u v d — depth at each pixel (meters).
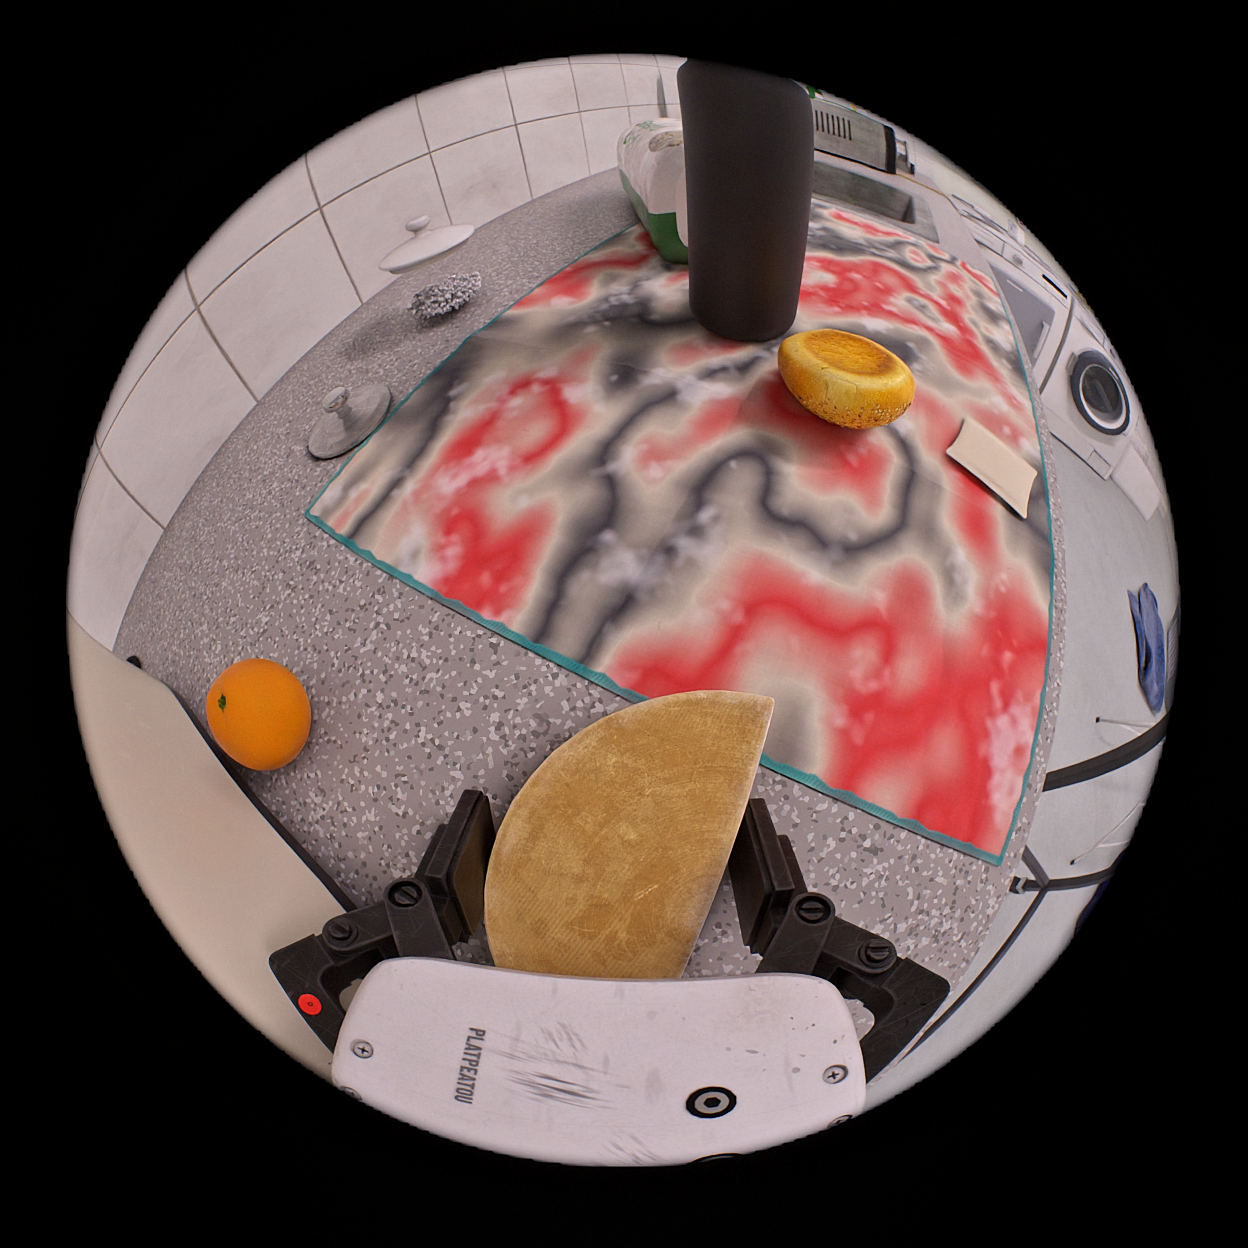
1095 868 0.637
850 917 0.129
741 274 0.202
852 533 0.191
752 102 0.096
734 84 0.084
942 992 0.059
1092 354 0.787
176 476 0.256
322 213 0.237
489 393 0.251
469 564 0.202
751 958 0.128
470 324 0.294
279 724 0.145
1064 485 1.238
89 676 0.080
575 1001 0.064
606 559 0.196
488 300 0.308
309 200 0.208
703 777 0.131
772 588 0.184
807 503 0.199
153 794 0.083
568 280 0.307
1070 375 1.013
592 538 0.201
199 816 0.102
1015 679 0.155
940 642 0.167
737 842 0.131
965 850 0.131
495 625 0.188
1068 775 0.442
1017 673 0.156
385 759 0.169
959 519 0.190
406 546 0.210
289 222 0.210
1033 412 0.221
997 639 0.163
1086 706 0.903
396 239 0.337
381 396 0.256
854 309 0.269
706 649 0.176
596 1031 0.057
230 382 0.269
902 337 0.254
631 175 0.285
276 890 0.105
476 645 0.187
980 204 0.853
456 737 0.171
